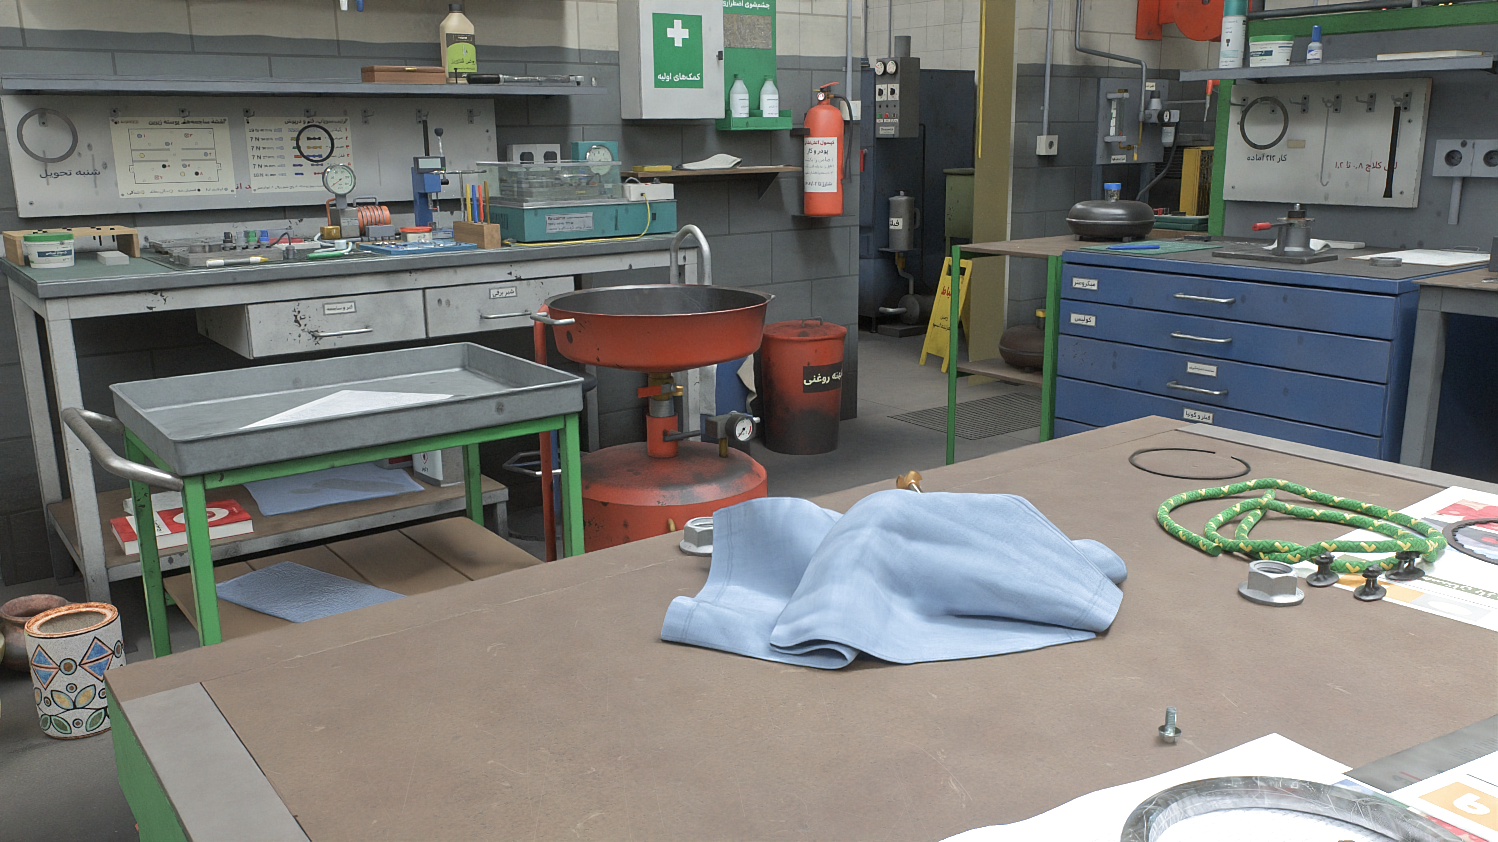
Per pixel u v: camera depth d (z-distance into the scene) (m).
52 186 3.124
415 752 0.662
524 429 1.872
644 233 3.544
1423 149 2.900
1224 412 2.733
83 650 2.387
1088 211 3.403
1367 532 1.001
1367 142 2.982
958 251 3.346
